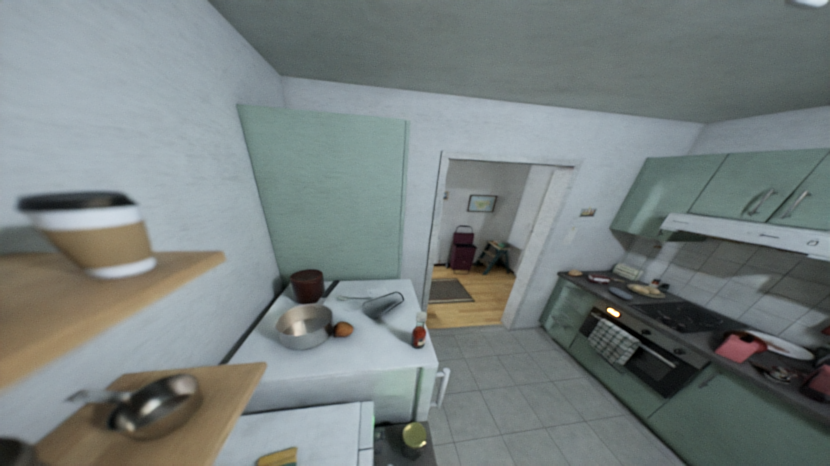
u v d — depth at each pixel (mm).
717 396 1083
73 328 157
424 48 775
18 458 176
